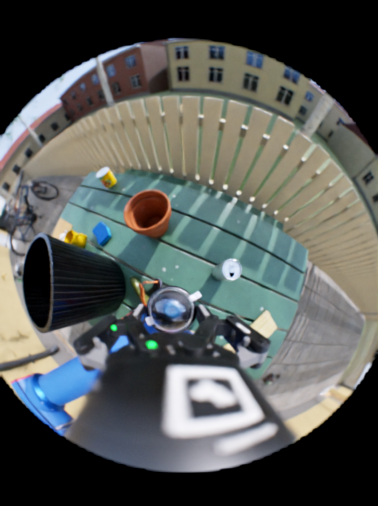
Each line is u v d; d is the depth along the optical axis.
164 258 0.472
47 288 0.249
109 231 0.502
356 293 0.598
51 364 0.529
